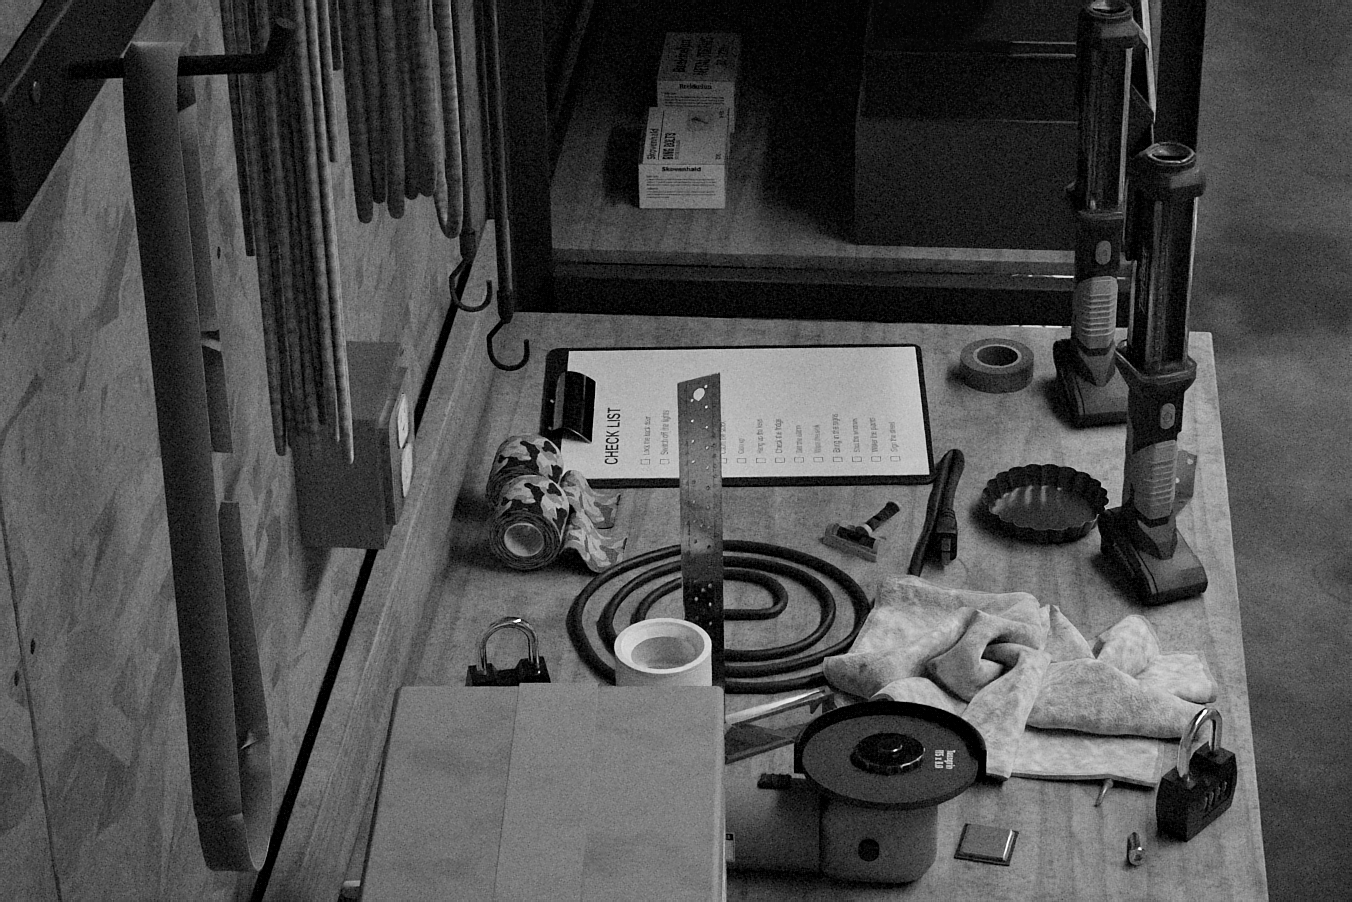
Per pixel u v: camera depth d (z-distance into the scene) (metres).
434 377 2.568
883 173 2.797
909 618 2.334
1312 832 3.574
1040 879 2.086
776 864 2.073
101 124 1.576
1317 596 3.988
